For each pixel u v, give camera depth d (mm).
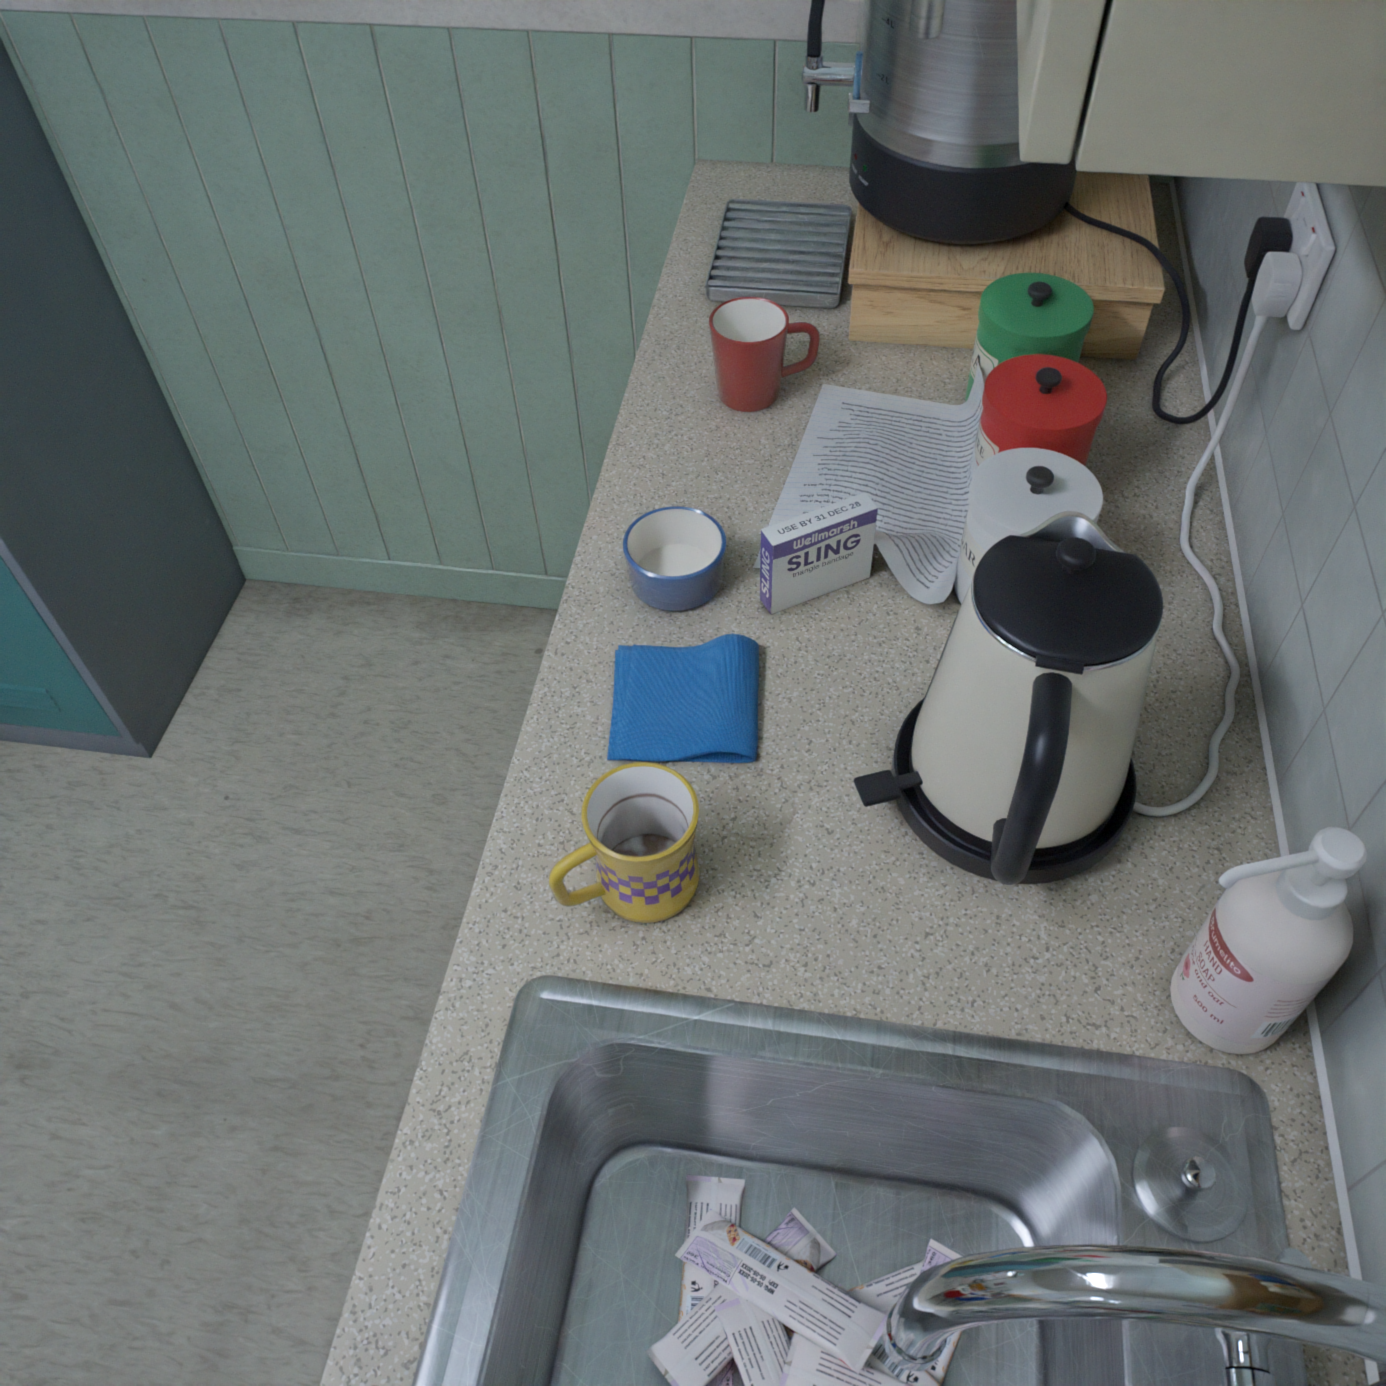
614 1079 853
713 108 1498
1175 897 871
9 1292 1564
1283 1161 754
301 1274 1567
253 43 1526
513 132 1563
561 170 1594
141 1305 1550
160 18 1520
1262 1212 733
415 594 2314
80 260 1775
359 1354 703
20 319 1664
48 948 1873
